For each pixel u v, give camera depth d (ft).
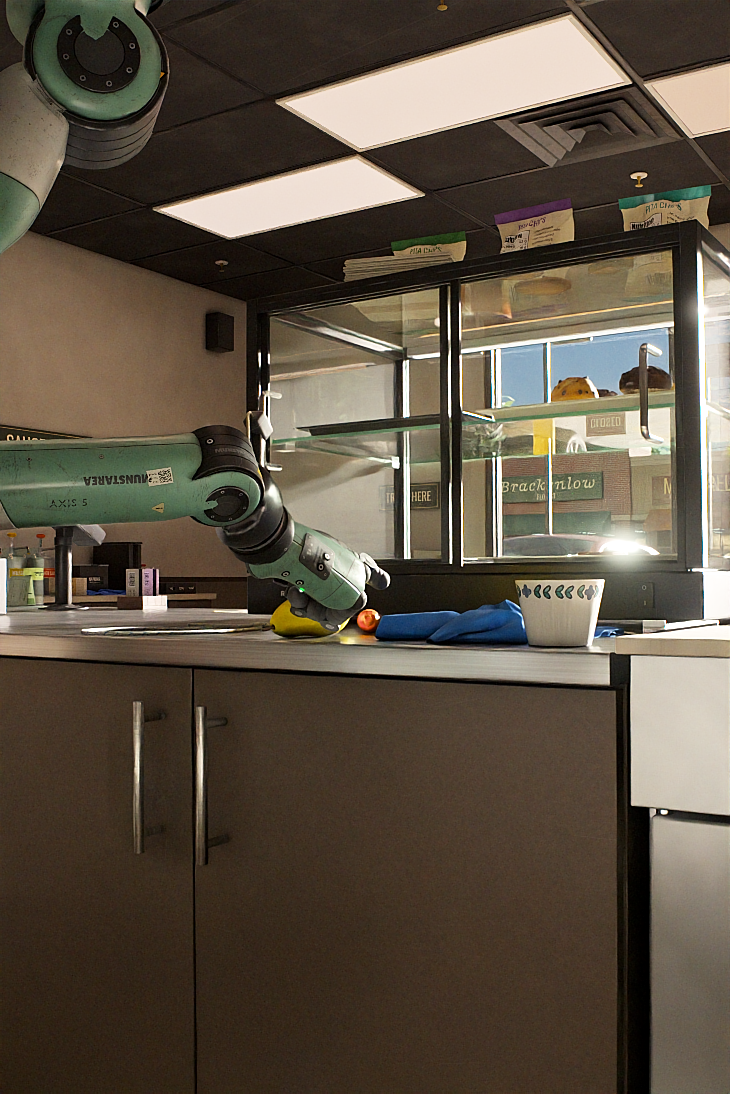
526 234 5.729
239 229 18.299
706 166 15.595
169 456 3.028
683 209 5.397
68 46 2.876
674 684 3.012
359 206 17.206
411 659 3.399
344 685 3.621
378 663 3.465
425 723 3.450
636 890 3.212
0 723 4.570
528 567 4.666
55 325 18.817
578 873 3.161
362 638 3.882
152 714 4.008
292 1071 3.709
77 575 18.147
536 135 14.411
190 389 21.721
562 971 3.181
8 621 5.730
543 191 16.664
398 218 17.905
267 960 3.776
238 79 12.820
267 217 17.701
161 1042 4.043
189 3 11.095
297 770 3.720
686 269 4.314
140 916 4.110
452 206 17.311
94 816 4.253
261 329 5.513
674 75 12.662
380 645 3.469
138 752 3.938
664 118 13.923
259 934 3.797
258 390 5.504
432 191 16.770
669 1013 2.998
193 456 3.045
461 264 4.870
